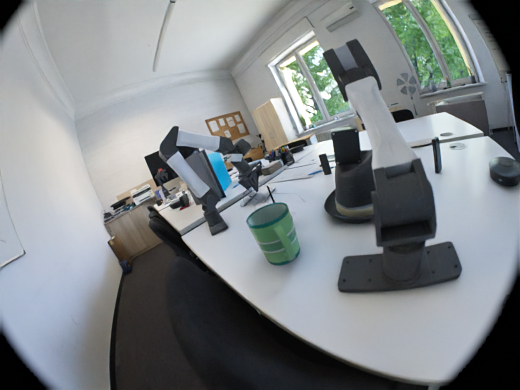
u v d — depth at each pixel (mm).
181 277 268
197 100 4105
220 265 399
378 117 188
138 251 2687
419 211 119
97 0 652
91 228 1775
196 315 173
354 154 339
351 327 131
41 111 952
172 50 2636
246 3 1983
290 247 259
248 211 699
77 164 2094
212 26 2399
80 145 2483
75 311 574
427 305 84
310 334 150
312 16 2193
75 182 1792
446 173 241
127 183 3090
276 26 2841
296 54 3181
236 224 619
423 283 109
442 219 166
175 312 175
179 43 2520
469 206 125
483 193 102
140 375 449
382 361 66
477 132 205
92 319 700
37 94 803
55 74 1141
